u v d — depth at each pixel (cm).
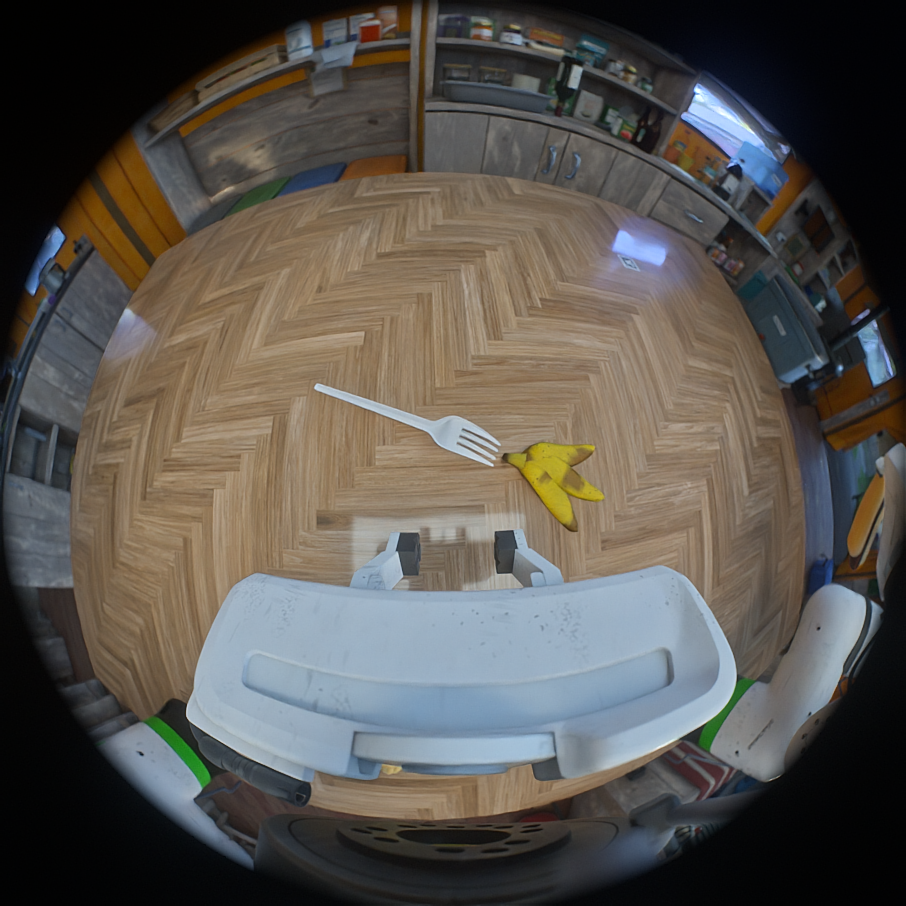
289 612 8.4
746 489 31.0
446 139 49.4
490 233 39.5
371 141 69.5
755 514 30.0
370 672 6.6
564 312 35.4
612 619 7.7
